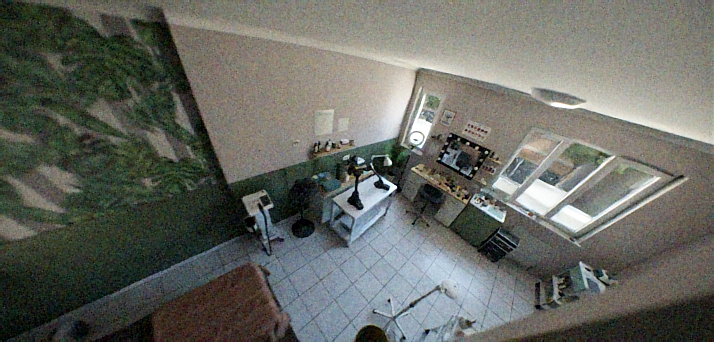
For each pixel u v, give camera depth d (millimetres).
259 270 1683
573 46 318
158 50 1040
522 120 2310
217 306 1325
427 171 3607
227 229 2256
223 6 665
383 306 2099
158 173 1404
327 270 2362
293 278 2188
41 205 1004
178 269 1970
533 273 2804
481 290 2447
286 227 2806
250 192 2124
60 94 857
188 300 1305
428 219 3540
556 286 2275
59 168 988
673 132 1270
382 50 1506
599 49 293
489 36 413
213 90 1322
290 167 2355
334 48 1815
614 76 414
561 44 327
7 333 1167
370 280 2349
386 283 2348
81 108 936
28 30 699
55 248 1150
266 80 1561
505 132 2514
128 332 1082
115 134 1100
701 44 185
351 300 2099
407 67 2844
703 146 1321
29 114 816
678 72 276
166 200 1550
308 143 2356
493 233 2887
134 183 1316
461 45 594
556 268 2536
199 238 2014
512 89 2189
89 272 1380
